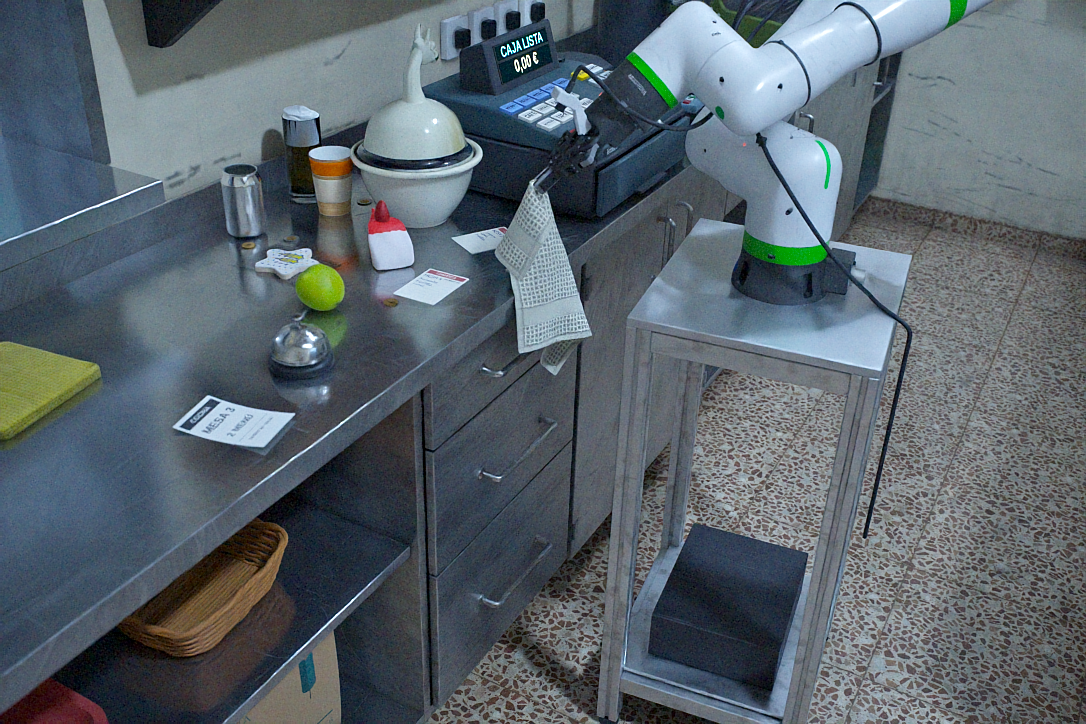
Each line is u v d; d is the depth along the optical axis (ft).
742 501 8.937
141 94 5.640
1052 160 13.123
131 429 4.362
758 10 10.183
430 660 6.238
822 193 5.341
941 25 5.274
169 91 5.798
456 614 6.181
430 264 5.798
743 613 6.614
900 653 7.500
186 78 5.877
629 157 6.479
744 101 4.955
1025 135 13.152
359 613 6.197
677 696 6.510
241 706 4.742
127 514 3.896
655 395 8.263
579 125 5.314
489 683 7.139
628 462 5.866
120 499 3.970
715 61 5.036
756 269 5.603
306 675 5.764
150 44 5.577
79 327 5.074
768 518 8.753
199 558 3.884
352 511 5.829
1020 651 7.555
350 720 6.258
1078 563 8.396
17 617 3.435
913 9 5.148
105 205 5.013
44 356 4.726
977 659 7.475
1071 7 12.336
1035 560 8.410
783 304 5.588
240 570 5.467
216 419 4.436
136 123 5.662
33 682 3.344
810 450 9.614
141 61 5.583
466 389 5.553
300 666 5.695
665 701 6.567
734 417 10.041
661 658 6.718
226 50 6.078
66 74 5.292
